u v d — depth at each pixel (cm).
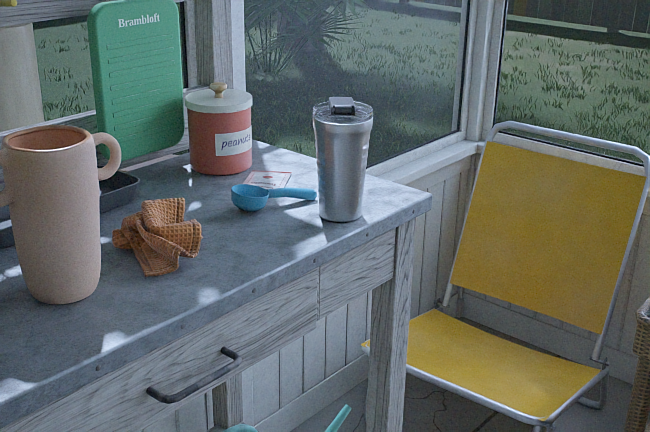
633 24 805.7
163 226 109.5
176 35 138.0
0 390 83.4
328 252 117.0
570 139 223.7
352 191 121.4
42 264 96.1
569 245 224.1
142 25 132.2
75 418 90.6
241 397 185.4
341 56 670.6
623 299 236.0
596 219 219.8
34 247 95.2
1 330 94.0
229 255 112.7
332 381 228.5
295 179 140.0
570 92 572.1
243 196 123.9
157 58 136.3
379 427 151.1
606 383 220.8
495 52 241.5
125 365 94.2
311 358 218.5
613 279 215.5
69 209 94.1
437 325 234.1
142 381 96.9
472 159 254.0
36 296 99.3
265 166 145.7
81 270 98.1
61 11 126.1
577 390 202.8
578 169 223.7
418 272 249.8
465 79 243.6
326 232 120.2
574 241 223.3
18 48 212.3
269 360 204.6
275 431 214.1
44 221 93.6
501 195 235.2
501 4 235.7
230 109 136.6
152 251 112.3
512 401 195.1
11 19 120.4
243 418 200.5
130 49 131.7
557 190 226.9
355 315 229.3
